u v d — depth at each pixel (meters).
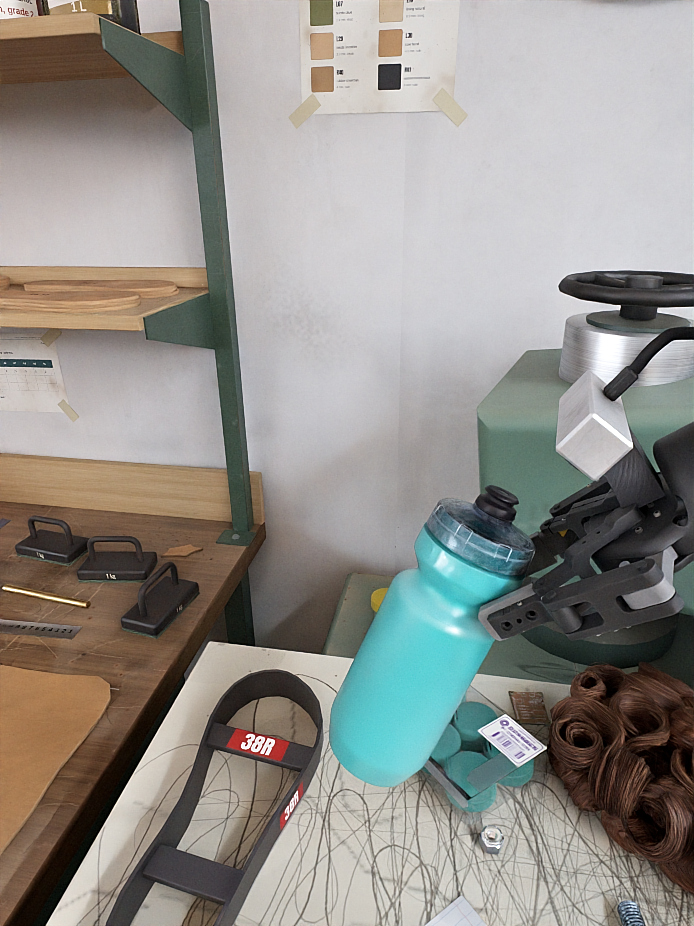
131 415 1.104
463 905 0.417
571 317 0.668
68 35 0.614
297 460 1.074
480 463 0.615
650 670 0.539
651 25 0.736
